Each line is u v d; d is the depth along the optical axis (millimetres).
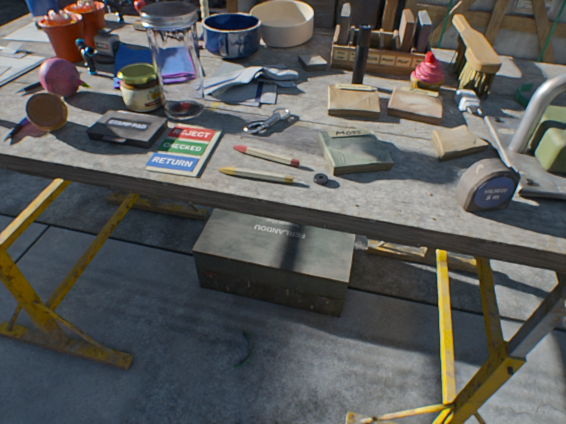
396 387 1137
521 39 2340
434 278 1431
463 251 528
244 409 1083
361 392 1125
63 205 1665
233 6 2599
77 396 1092
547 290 1401
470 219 529
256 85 795
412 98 733
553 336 1266
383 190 569
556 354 1219
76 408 1068
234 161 612
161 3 619
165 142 639
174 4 615
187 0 2947
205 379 1141
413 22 793
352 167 586
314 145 649
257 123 681
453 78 859
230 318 1292
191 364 1173
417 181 587
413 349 1226
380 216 529
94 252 1256
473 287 1405
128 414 1063
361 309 1329
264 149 637
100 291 1354
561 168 559
